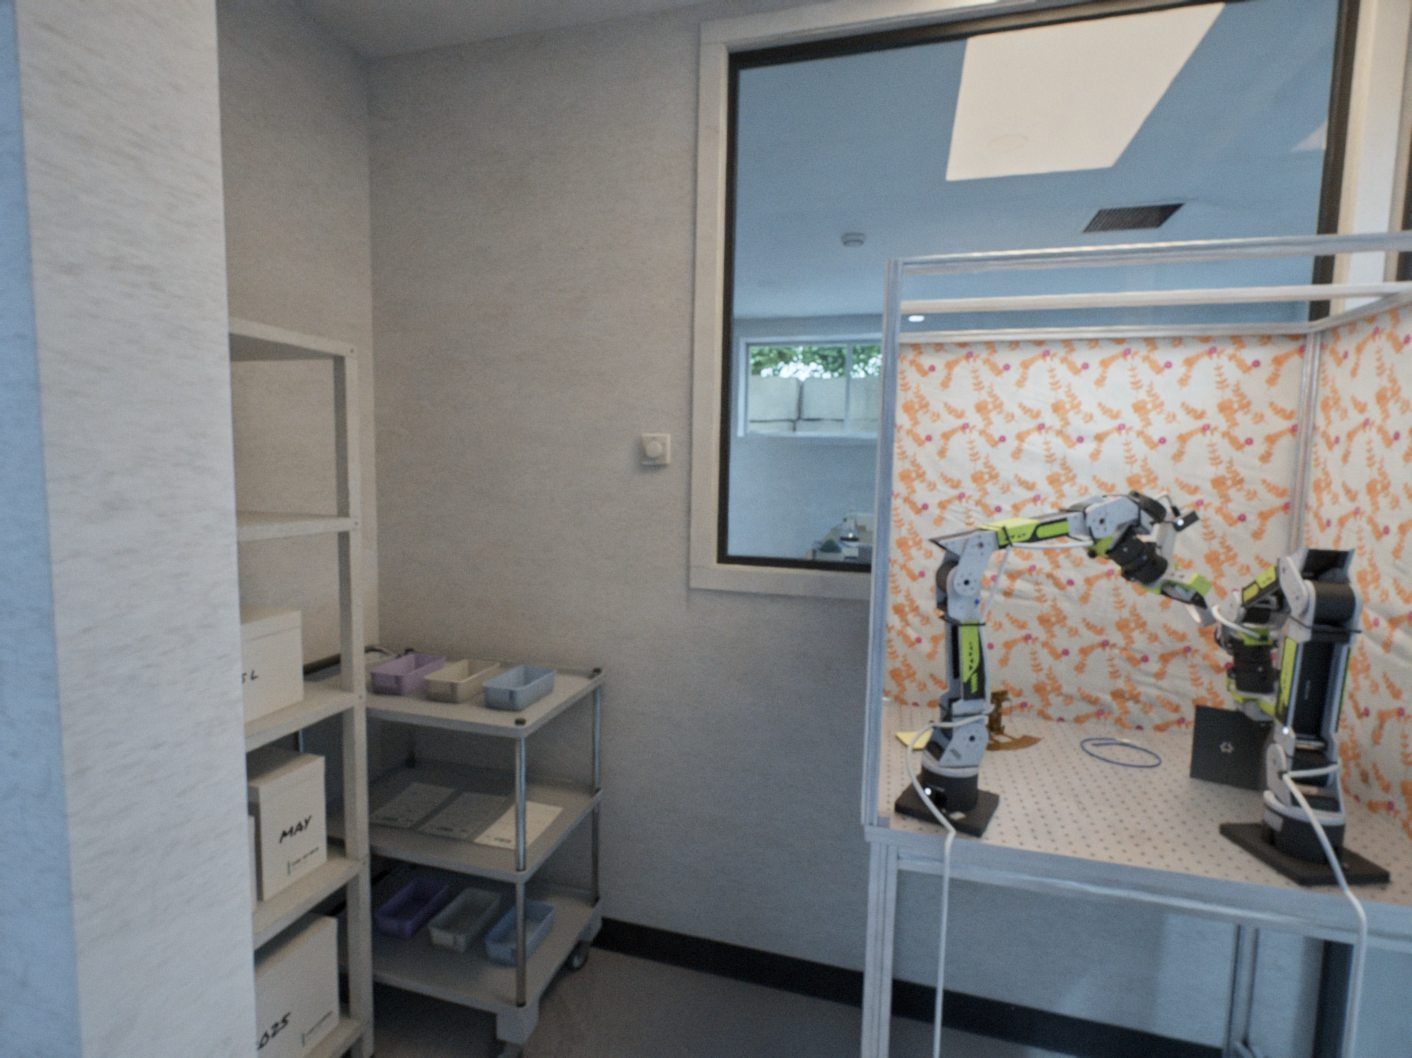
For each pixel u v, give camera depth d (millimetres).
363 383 2065
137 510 444
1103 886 1038
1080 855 1029
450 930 1859
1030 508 1561
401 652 2073
